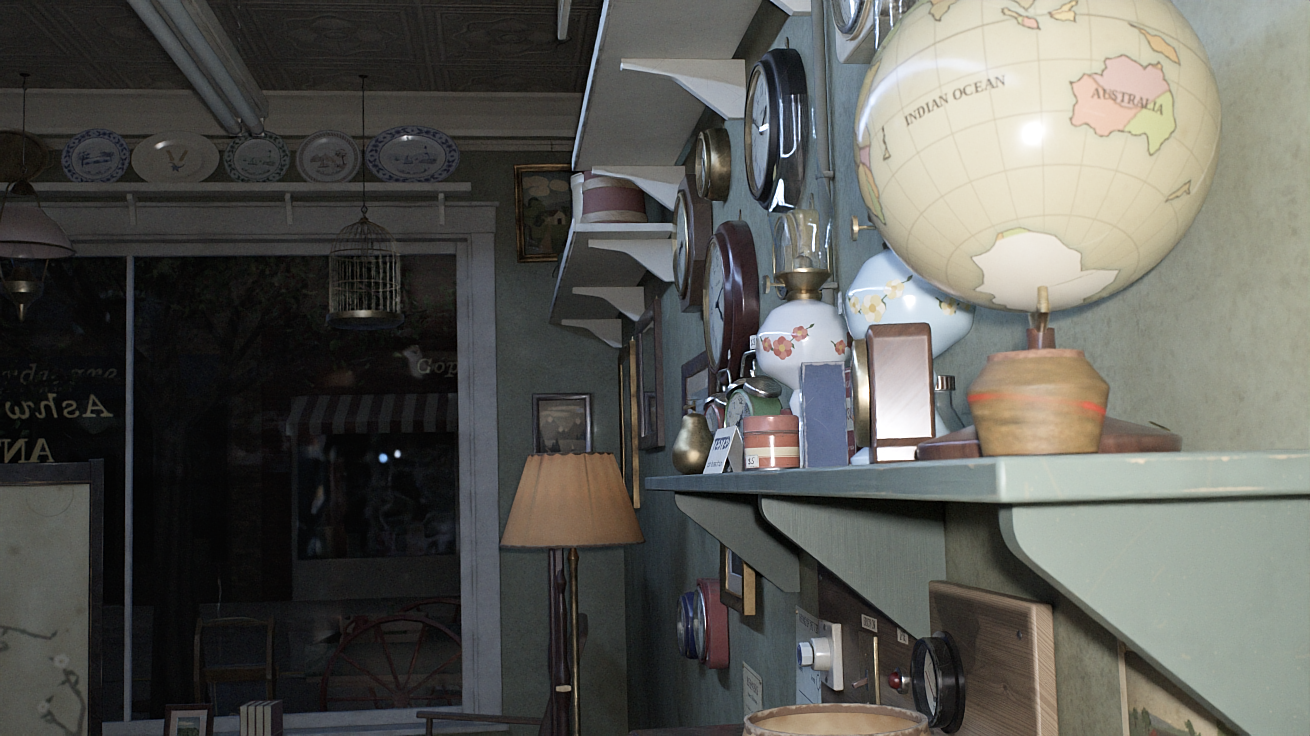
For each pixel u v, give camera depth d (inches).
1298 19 30.75
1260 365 32.53
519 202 210.55
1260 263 32.45
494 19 175.94
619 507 132.42
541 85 205.58
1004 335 49.08
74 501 143.72
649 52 97.48
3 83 197.55
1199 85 30.29
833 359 58.79
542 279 211.78
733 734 75.60
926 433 37.90
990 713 48.79
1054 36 29.45
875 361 38.25
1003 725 47.53
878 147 32.05
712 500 83.49
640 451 181.11
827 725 46.73
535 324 211.05
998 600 47.81
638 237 138.30
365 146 209.76
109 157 203.57
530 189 210.98
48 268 285.82
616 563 209.35
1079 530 28.03
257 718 189.81
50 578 141.66
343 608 661.13
